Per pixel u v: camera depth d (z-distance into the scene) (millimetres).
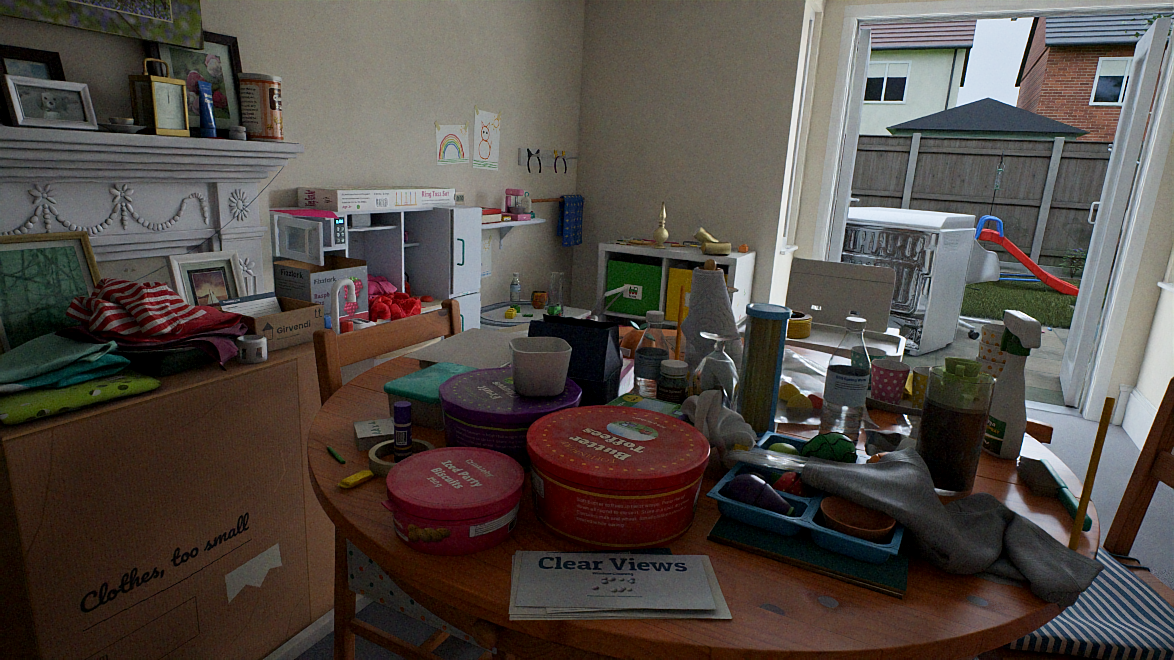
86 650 1182
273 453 1485
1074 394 3750
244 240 1785
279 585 1559
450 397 963
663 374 1130
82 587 1160
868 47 3894
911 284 4650
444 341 1409
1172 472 1317
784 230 4022
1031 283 8325
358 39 2478
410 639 1695
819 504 823
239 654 1485
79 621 1164
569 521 771
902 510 774
